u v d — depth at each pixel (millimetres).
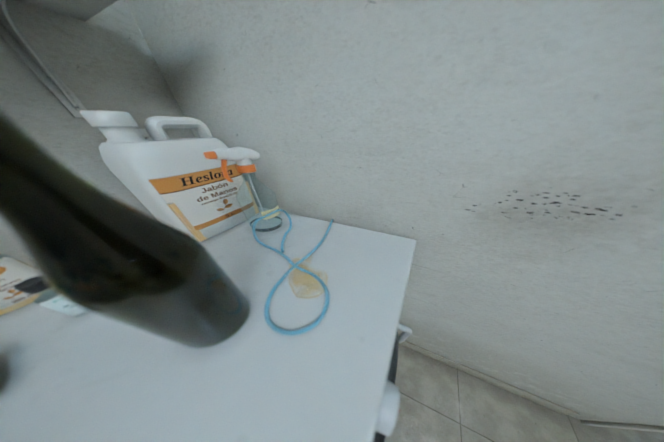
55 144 304
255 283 271
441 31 192
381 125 274
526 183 247
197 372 173
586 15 154
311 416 146
